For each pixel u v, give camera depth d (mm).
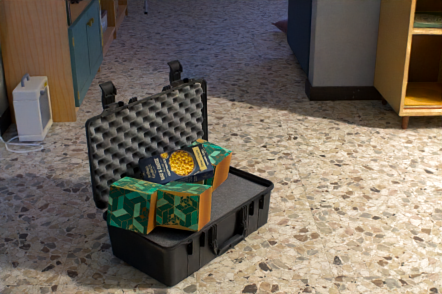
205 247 1731
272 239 1900
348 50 2963
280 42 4128
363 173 2313
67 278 1716
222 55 3834
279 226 1970
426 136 2638
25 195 2168
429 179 2263
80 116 2883
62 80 2733
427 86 2921
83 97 2890
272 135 2655
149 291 1664
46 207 2089
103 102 1716
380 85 2904
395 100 2684
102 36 3735
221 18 4837
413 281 1690
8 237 1912
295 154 2475
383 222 1985
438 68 2997
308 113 2897
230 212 1768
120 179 1714
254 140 2607
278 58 3766
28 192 2189
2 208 2082
